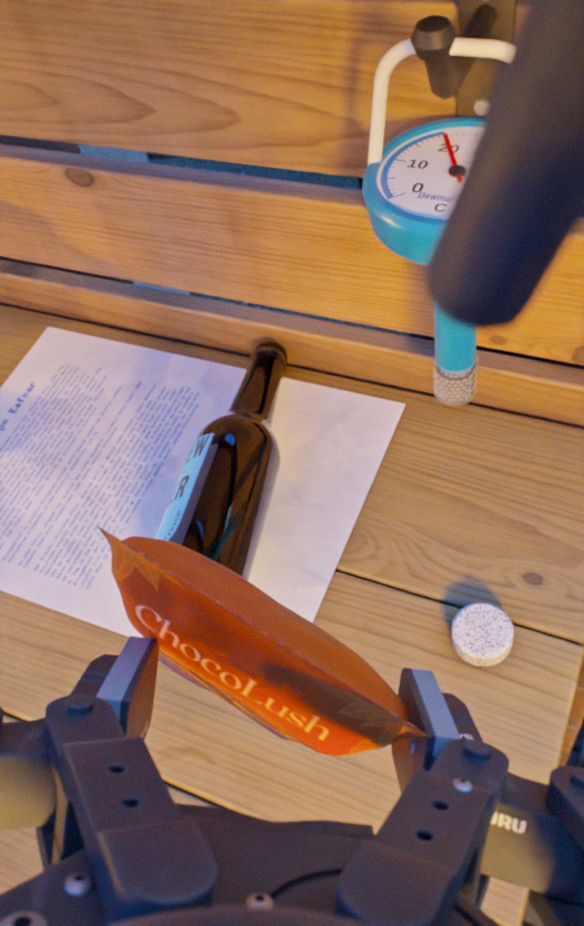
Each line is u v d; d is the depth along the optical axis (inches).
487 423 20.72
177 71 16.86
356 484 20.17
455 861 4.29
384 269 18.95
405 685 7.35
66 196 21.40
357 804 15.75
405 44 12.54
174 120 17.91
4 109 19.74
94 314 25.22
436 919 3.78
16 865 16.04
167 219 20.55
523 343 19.04
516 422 20.60
